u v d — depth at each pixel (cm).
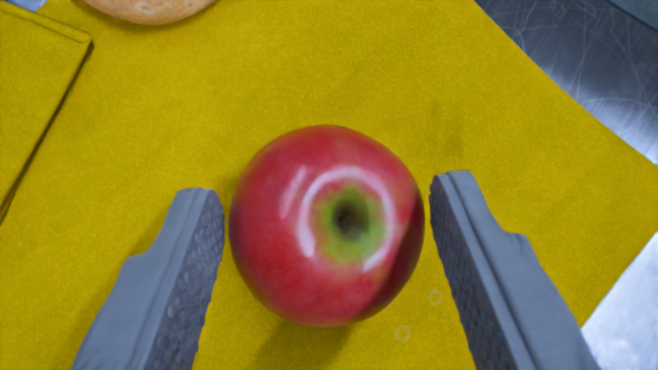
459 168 19.4
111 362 8.4
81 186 19.5
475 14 20.4
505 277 9.5
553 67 20.2
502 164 19.4
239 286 18.8
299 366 18.3
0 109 18.8
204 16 20.6
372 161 13.4
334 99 19.9
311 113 19.9
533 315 8.6
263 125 19.8
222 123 19.8
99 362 8.4
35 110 18.8
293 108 19.9
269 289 12.9
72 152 19.7
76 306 18.7
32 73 19.1
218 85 20.1
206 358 18.4
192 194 13.2
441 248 13.4
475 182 12.8
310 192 12.7
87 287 18.8
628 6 112.5
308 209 12.6
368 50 20.2
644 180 19.2
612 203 19.1
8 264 18.9
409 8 20.5
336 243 13.0
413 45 20.2
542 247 18.8
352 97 19.9
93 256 19.0
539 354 7.9
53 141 19.8
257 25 20.5
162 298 9.8
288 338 18.5
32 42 19.3
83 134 19.8
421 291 18.7
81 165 19.6
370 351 18.3
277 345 18.4
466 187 12.5
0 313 18.6
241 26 20.5
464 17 20.4
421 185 19.3
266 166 13.3
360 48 20.3
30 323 18.6
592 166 19.3
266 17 20.6
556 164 19.4
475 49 20.2
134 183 19.5
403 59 20.1
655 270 18.8
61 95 19.2
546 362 7.8
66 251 19.0
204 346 18.4
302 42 20.4
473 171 19.4
